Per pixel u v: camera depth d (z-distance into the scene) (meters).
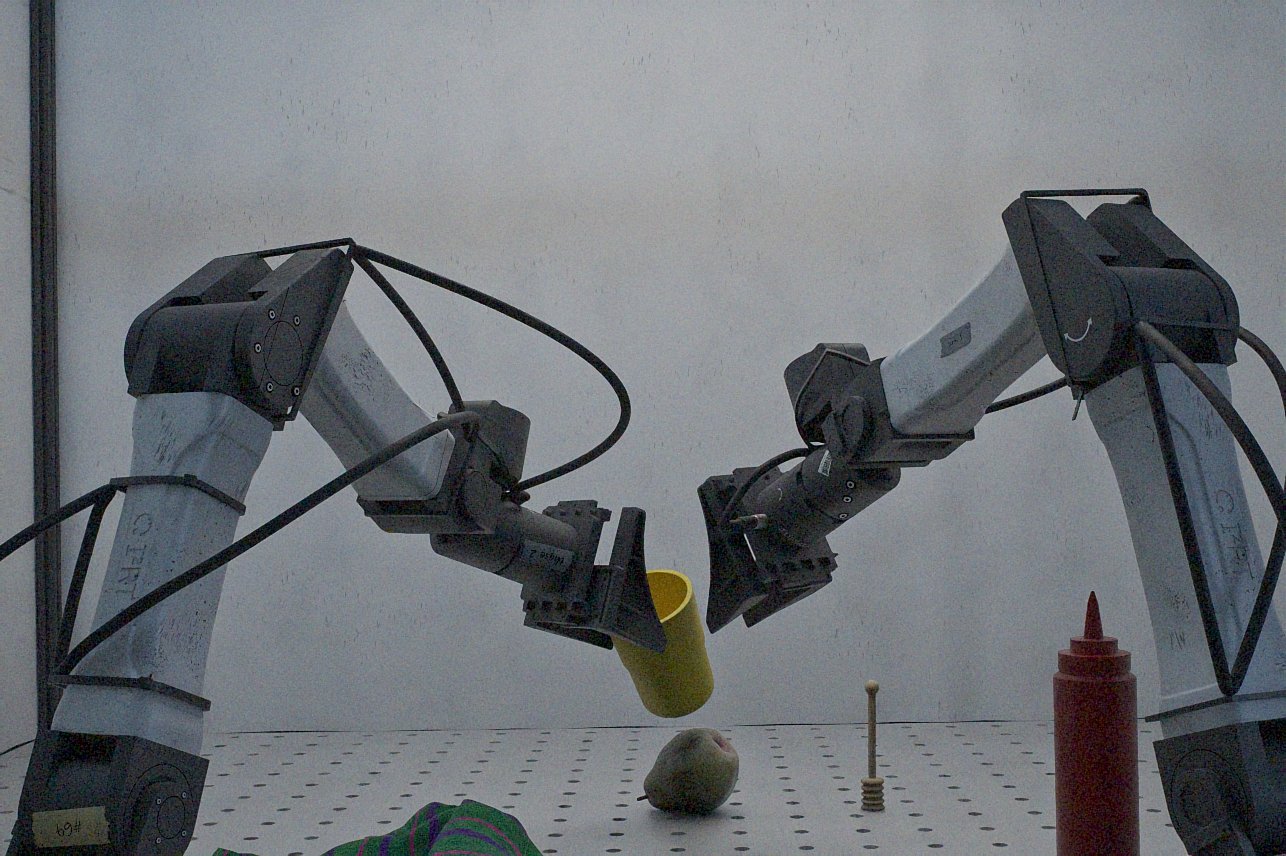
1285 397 0.851
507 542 1.169
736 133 1.760
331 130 1.770
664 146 1.760
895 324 1.755
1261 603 0.780
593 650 1.756
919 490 1.748
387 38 1.771
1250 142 1.745
